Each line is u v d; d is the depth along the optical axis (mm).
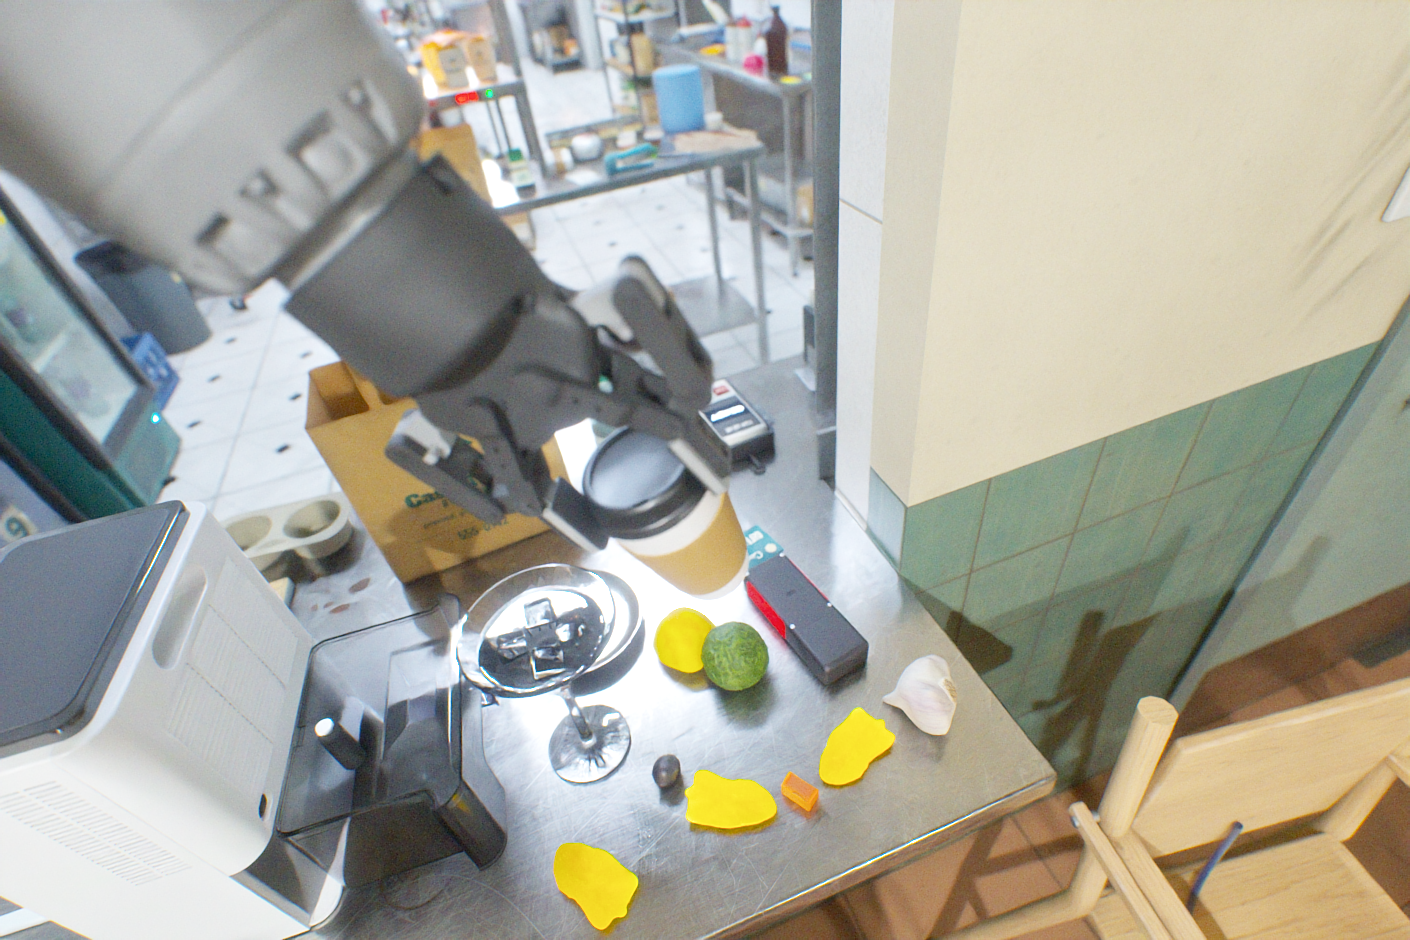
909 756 586
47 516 2286
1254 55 503
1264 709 1537
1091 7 438
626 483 306
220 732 456
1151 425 747
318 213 182
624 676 682
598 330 2785
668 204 4630
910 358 590
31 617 420
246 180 169
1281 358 756
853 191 593
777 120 3942
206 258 182
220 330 3890
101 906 441
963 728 600
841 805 562
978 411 634
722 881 528
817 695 641
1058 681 1088
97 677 379
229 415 3120
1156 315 640
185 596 476
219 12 155
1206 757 632
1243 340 711
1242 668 1369
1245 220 605
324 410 804
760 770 592
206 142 162
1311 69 529
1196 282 632
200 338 3737
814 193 674
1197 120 521
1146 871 687
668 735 627
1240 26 485
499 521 308
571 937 511
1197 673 1264
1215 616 1145
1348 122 577
